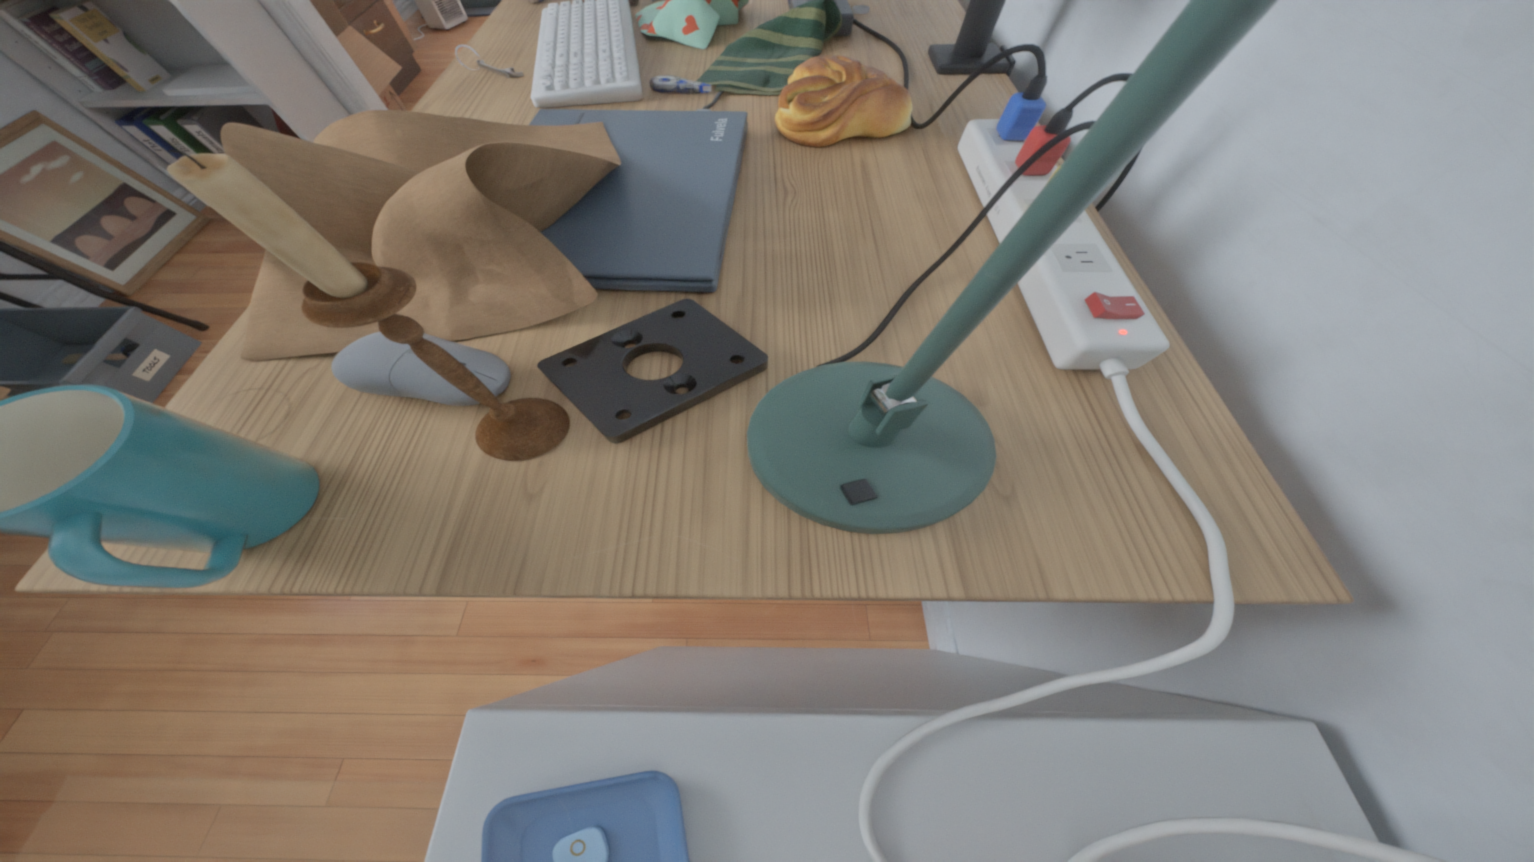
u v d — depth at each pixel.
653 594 0.238
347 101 1.558
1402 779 0.246
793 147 0.470
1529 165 0.206
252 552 0.254
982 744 0.265
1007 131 0.395
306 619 0.914
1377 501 0.256
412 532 0.258
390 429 0.295
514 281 0.325
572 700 0.310
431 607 0.922
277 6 1.318
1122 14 0.435
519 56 0.604
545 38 0.586
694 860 0.240
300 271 0.151
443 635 0.894
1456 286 0.228
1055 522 0.254
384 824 0.744
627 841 0.241
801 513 0.252
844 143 0.472
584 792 0.249
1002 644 0.641
